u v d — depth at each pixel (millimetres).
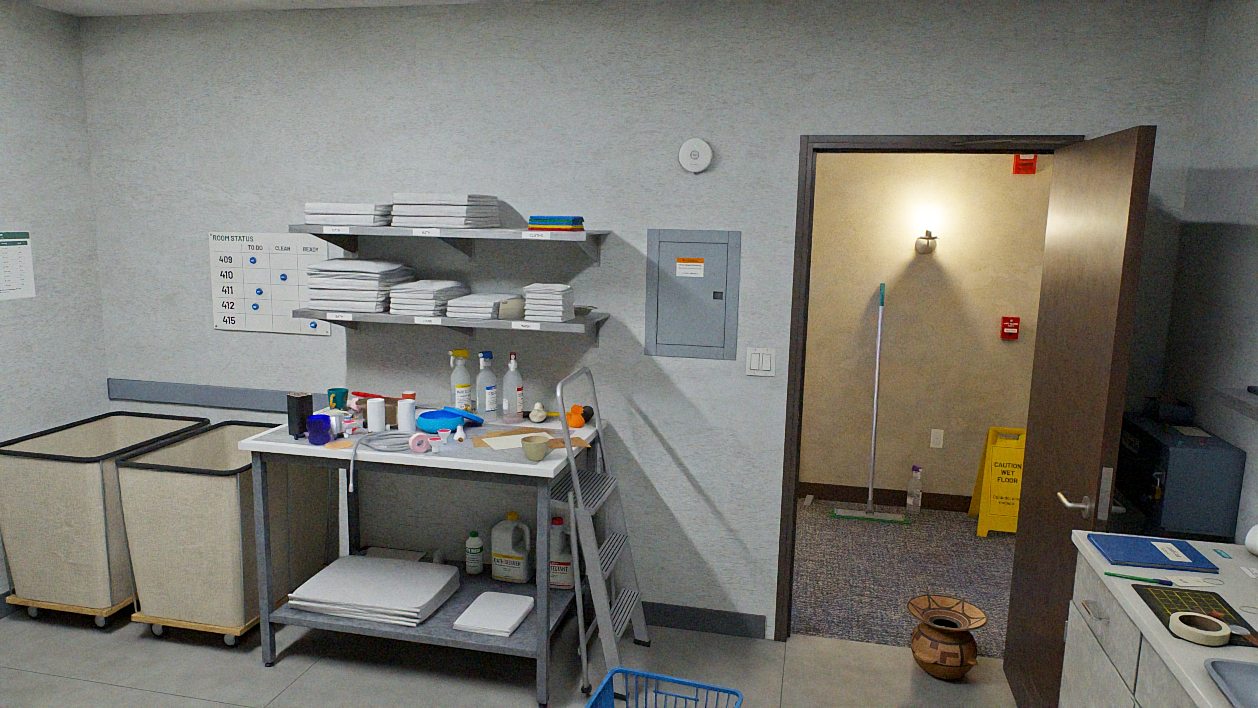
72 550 3546
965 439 5280
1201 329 2901
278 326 3979
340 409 3606
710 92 3402
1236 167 2719
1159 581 2047
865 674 3434
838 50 3275
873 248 5224
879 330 5219
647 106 3465
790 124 3355
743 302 3503
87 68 4002
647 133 3482
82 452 4032
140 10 3810
